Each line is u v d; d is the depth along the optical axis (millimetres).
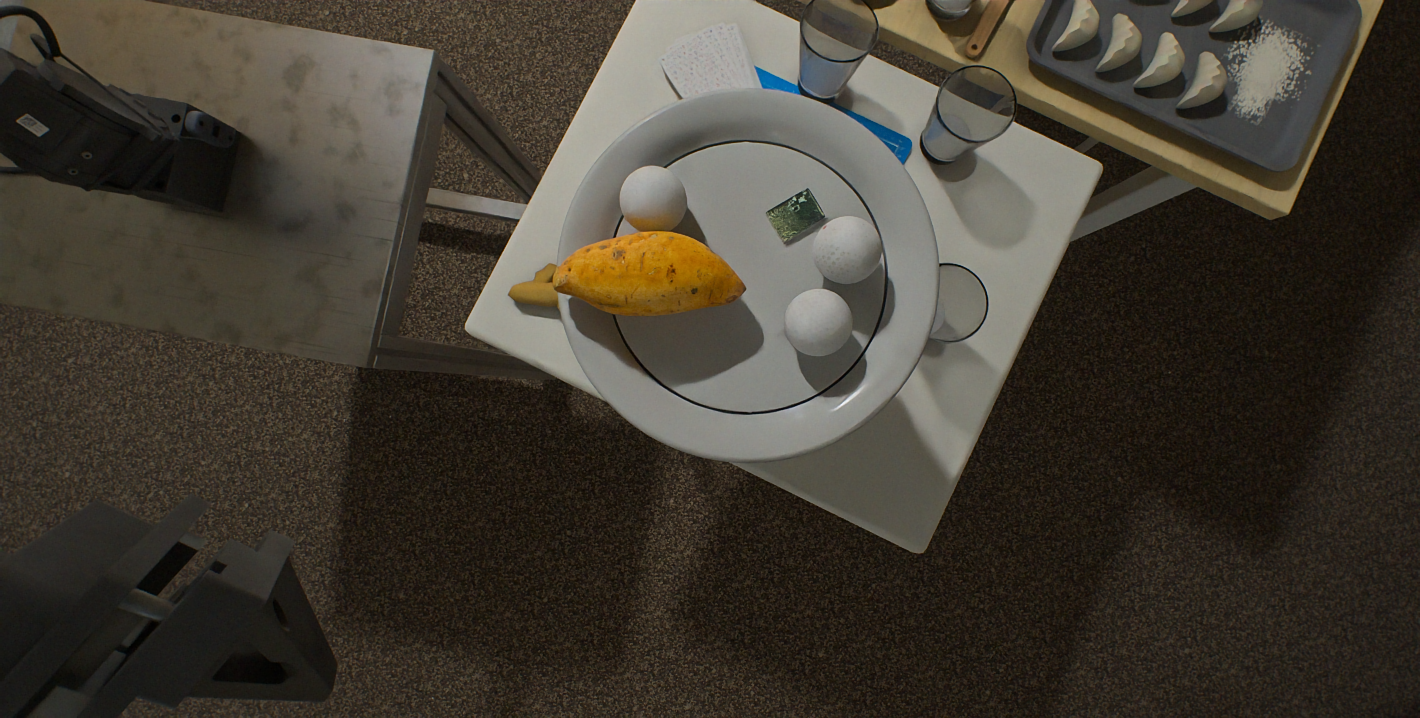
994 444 1401
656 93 715
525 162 994
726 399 393
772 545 1387
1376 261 1428
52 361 1416
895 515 682
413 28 1468
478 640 1374
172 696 151
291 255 666
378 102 677
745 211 401
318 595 1381
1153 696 1364
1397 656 1369
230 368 1415
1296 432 1402
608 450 1401
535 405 1408
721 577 1382
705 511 1392
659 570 1383
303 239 667
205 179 644
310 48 681
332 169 672
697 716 1362
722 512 1392
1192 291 1424
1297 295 1423
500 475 1398
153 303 663
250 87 679
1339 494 1393
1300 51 694
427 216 1438
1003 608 1377
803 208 397
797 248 399
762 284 398
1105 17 697
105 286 664
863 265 362
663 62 699
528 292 676
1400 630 1373
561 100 1456
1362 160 1444
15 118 476
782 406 392
